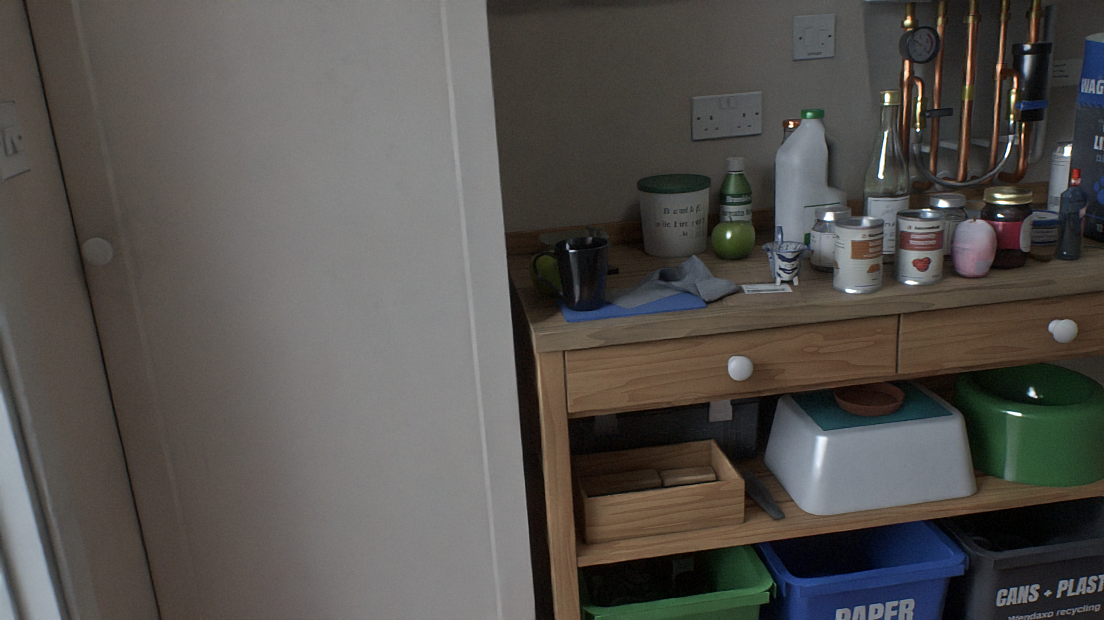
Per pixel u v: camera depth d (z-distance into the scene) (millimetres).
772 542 2123
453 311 1413
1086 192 1711
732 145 1910
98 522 1282
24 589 1116
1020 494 1661
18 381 1063
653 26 1820
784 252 1511
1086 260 1596
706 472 1729
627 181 1902
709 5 1823
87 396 1290
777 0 1838
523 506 1517
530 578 1558
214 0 1244
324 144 1317
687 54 1845
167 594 1476
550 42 1802
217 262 1344
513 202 1882
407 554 1520
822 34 1859
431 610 1556
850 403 1681
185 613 1490
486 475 1496
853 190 1974
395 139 1328
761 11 1840
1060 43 1943
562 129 1853
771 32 1855
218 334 1374
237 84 1279
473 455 1485
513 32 1788
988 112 1965
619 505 1584
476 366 1440
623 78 1841
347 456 1457
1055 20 1877
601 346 1454
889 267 1634
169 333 1364
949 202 1620
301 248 1354
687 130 1888
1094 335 1570
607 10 1800
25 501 1085
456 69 1307
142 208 1308
